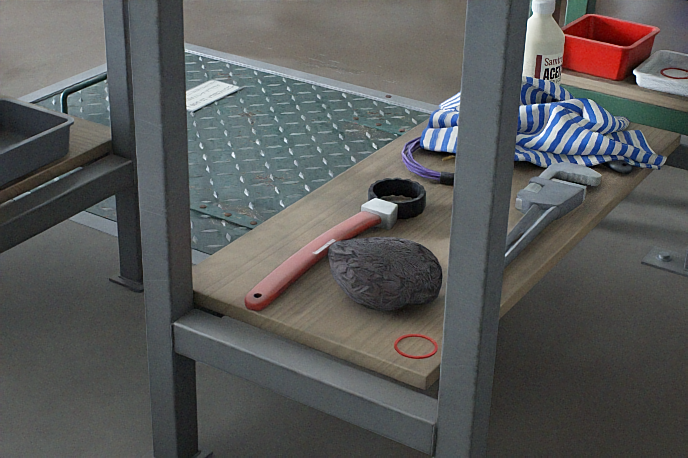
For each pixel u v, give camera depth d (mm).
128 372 1556
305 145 2211
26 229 1516
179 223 1255
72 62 2565
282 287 1305
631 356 1617
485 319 1073
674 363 1604
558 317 1700
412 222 1469
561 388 1547
